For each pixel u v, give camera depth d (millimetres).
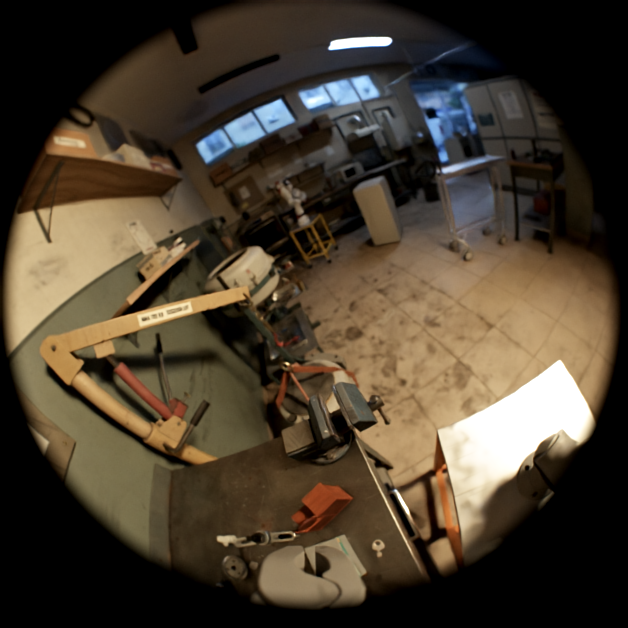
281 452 437
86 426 307
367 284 2321
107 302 651
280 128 3101
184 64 975
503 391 820
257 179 3466
